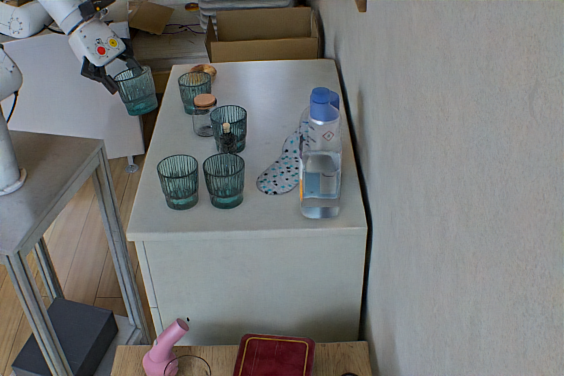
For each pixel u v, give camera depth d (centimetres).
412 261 90.6
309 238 130.1
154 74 329.3
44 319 152.7
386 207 113.4
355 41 149.1
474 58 56.8
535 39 41.6
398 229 101.7
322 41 263.2
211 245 131.0
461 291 64.3
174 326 118.3
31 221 144.3
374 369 131.9
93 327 199.2
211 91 175.3
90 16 130.1
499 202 51.8
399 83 95.9
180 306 142.0
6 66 143.7
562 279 38.7
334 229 127.7
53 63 267.6
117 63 274.7
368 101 131.9
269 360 118.3
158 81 331.9
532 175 44.0
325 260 133.8
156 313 143.6
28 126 282.5
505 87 48.9
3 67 143.1
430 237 78.8
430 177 77.9
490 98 53.0
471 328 60.4
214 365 126.1
